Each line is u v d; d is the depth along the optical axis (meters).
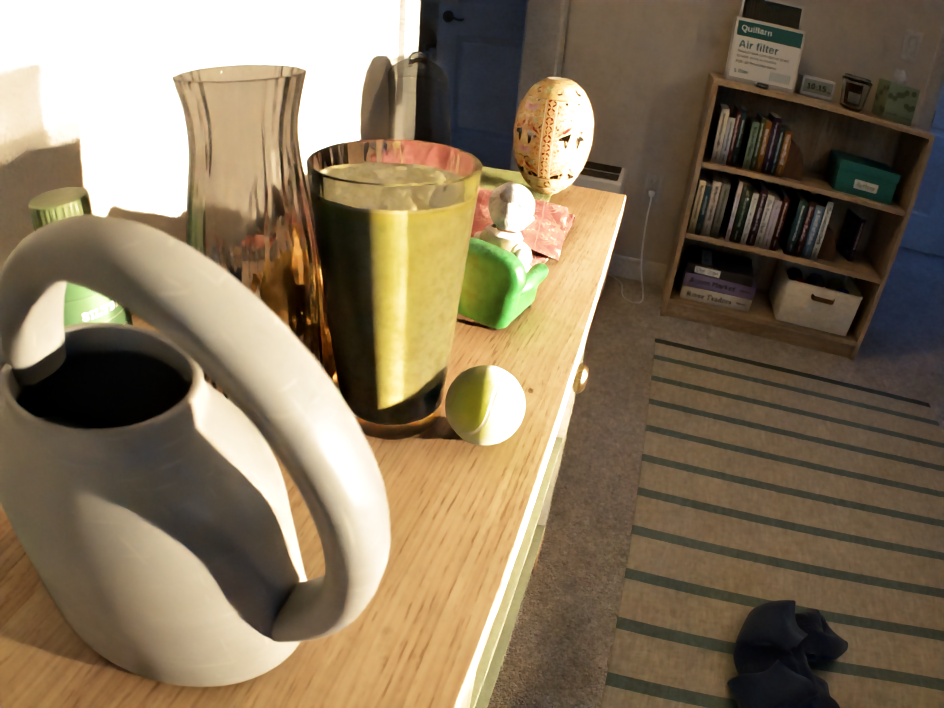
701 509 1.377
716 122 1.920
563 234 0.650
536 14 1.982
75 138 0.377
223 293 0.150
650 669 1.014
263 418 0.148
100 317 0.319
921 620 1.071
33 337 0.183
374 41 0.774
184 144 0.492
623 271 2.469
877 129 1.848
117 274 0.143
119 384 0.247
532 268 0.478
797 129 1.958
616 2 1.978
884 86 1.662
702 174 2.023
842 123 1.887
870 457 1.559
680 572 1.214
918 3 1.609
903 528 1.315
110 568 0.170
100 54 0.375
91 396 0.247
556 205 0.681
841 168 1.785
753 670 0.958
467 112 3.382
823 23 1.767
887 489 1.442
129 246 0.147
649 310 2.247
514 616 0.957
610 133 2.225
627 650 1.050
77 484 0.167
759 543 1.286
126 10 0.384
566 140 0.688
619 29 2.023
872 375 1.959
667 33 1.976
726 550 1.268
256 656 0.212
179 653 0.196
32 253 0.151
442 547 0.293
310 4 0.610
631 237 2.401
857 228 1.925
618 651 1.048
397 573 0.277
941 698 0.911
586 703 0.959
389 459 0.344
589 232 0.677
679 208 2.279
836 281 2.079
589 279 0.570
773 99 1.938
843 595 1.148
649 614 1.122
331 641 0.242
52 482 0.167
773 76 1.762
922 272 2.949
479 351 0.449
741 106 1.886
